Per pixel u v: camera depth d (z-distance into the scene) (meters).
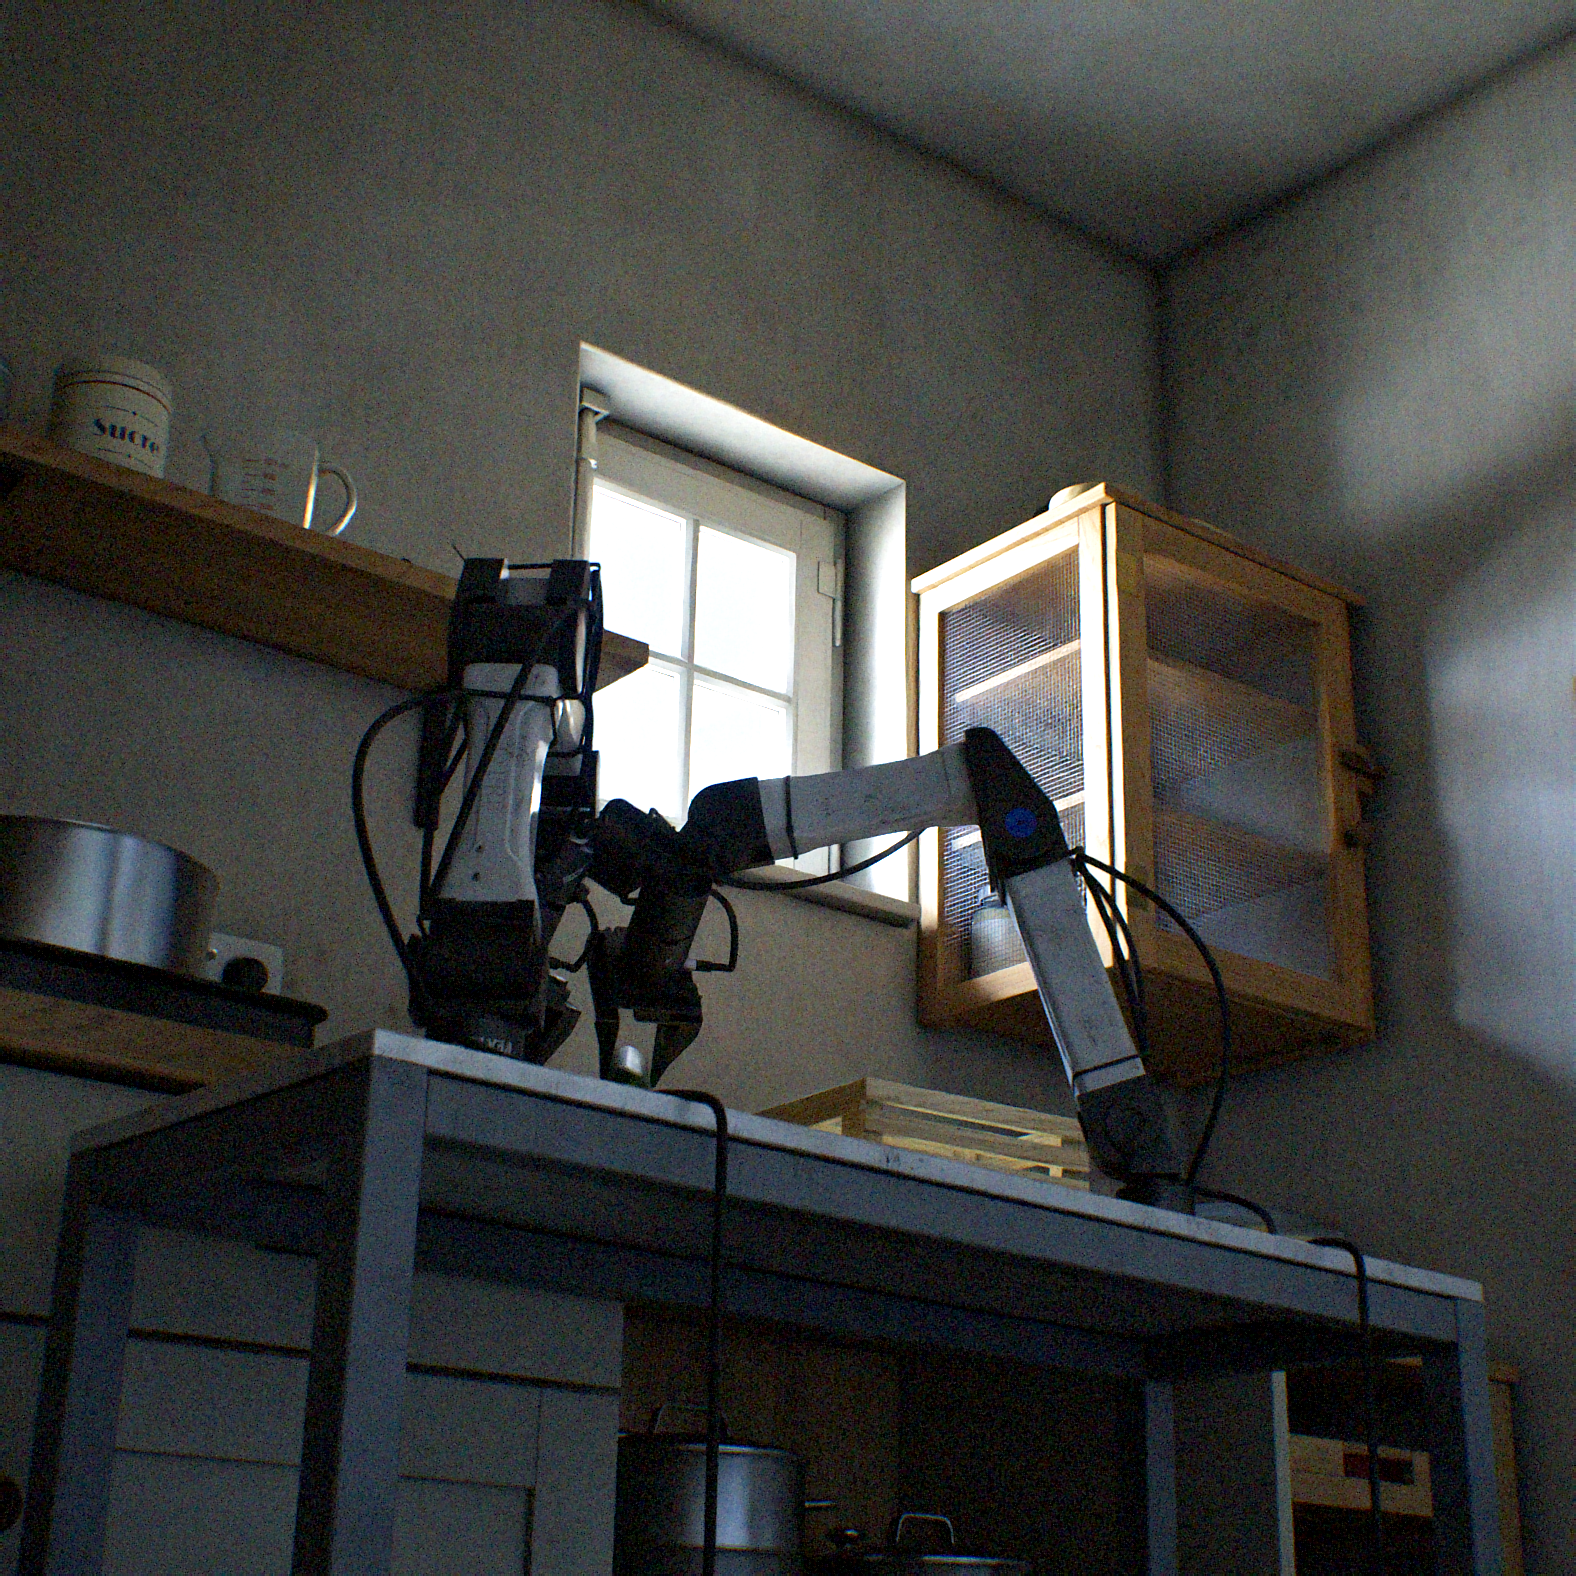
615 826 2.090
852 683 3.139
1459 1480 1.845
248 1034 1.795
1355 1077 2.956
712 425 3.032
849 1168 1.501
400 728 2.561
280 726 2.471
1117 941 1.986
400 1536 1.690
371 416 2.645
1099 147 3.326
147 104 2.572
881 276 3.221
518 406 2.777
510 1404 1.763
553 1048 1.981
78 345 2.444
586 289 2.889
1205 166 3.360
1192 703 2.998
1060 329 3.426
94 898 1.846
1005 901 2.076
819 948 2.841
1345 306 3.279
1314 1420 2.884
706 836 2.059
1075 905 2.018
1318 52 3.130
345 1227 1.268
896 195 3.284
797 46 3.143
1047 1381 2.529
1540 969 2.783
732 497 3.095
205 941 1.950
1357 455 3.197
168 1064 1.642
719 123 3.107
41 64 2.504
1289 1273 1.761
